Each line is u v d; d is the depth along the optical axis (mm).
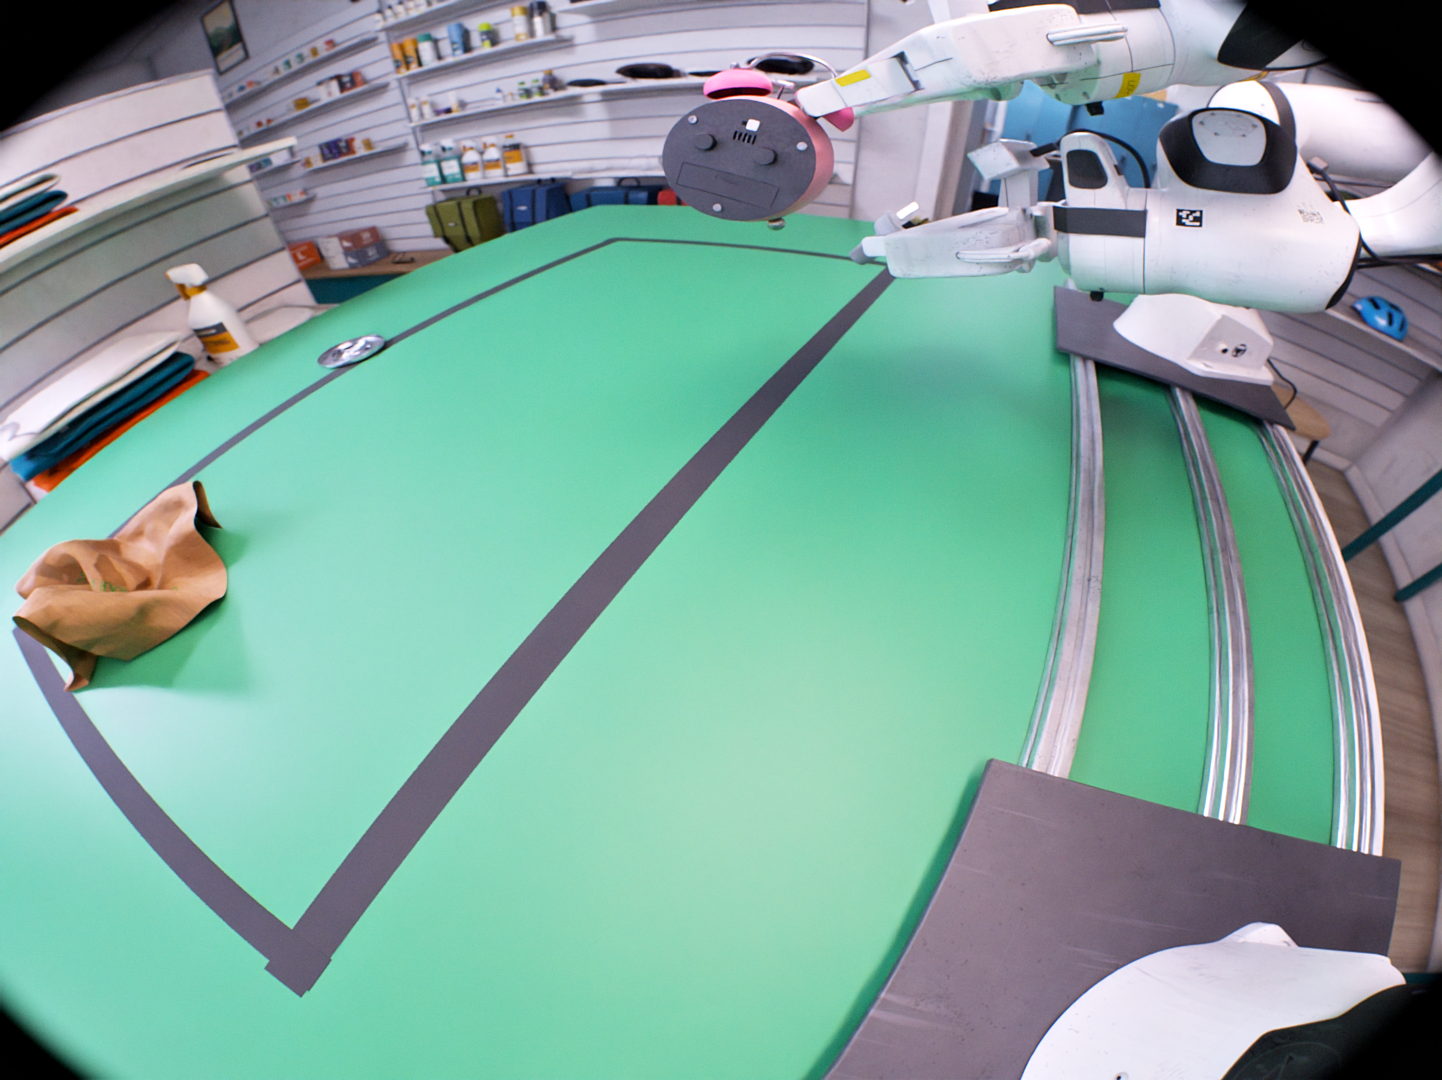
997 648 285
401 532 359
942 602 307
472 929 194
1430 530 983
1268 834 173
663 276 676
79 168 383
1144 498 363
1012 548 332
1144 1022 106
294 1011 153
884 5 853
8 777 213
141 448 484
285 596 324
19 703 256
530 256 797
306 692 276
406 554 345
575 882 211
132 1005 131
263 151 493
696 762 251
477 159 1752
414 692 277
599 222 956
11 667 278
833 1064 135
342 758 250
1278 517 348
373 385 510
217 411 517
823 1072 146
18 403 529
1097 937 158
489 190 1985
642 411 441
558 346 534
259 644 298
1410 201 132
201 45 1173
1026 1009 141
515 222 1888
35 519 414
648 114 1464
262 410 502
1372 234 173
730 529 349
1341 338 1099
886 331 542
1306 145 191
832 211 1640
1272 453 396
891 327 549
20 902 153
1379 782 195
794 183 218
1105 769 232
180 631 305
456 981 175
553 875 213
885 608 306
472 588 324
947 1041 136
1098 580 289
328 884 202
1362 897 134
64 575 274
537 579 327
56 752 233
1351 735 205
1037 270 743
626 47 1201
